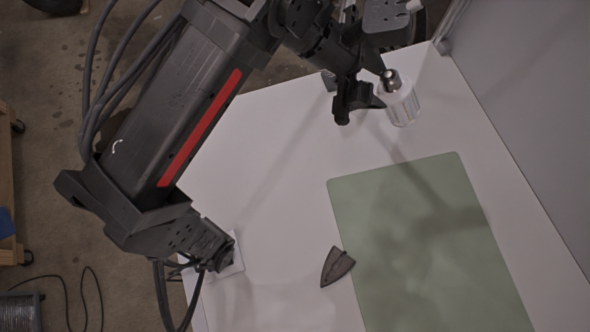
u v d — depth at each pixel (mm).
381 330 645
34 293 1402
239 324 651
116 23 1976
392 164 771
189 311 513
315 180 756
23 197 1598
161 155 255
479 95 823
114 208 250
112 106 269
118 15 1997
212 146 784
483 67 781
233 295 669
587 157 603
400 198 739
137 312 1425
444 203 735
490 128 806
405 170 762
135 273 1480
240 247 703
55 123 1739
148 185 260
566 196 671
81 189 259
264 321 653
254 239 709
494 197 745
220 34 248
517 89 706
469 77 838
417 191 745
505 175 764
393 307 660
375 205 733
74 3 1912
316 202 738
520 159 759
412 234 711
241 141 789
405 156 779
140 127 258
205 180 754
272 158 774
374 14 321
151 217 257
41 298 1421
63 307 1429
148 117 257
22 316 1340
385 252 697
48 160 1666
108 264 1493
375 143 790
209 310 659
